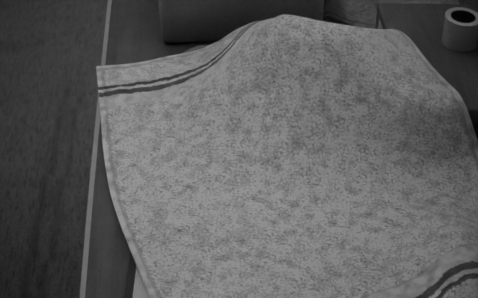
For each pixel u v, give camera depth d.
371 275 0.970
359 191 1.063
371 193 1.062
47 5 2.872
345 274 0.971
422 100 1.067
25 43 2.713
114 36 1.307
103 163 1.105
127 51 1.279
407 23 1.204
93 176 1.087
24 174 2.286
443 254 0.969
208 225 1.019
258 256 0.987
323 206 1.047
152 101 1.182
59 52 2.681
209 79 1.141
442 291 0.934
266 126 1.098
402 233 1.016
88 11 2.848
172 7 1.260
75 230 2.147
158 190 1.060
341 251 0.995
